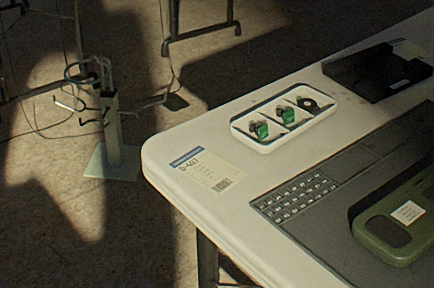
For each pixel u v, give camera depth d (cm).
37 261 150.4
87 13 320.7
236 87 247.4
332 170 84.1
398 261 64.6
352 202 77.2
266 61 270.1
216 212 75.8
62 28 301.3
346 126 95.5
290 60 271.2
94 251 156.1
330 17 319.3
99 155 199.3
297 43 288.3
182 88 246.0
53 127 215.3
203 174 83.5
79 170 191.5
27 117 220.9
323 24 310.3
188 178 82.6
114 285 144.4
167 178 82.7
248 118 96.1
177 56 273.8
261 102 102.8
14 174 187.0
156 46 283.4
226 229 72.8
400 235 67.7
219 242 74.5
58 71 257.3
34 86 243.9
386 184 80.7
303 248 68.8
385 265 65.7
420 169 83.6
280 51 279.9
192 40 290.3
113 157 193.4
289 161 86.7
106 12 322.4
